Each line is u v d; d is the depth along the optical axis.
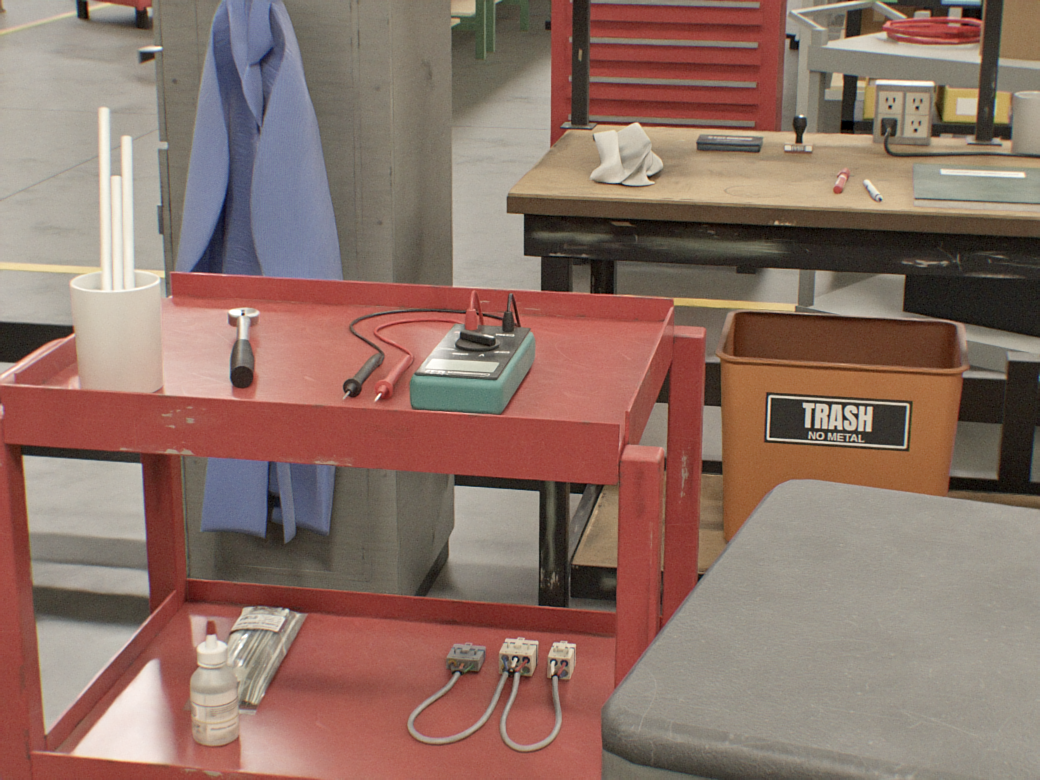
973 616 0.247
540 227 2.939
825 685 0.227
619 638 1.632
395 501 3.246
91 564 3.693
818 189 2.946
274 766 1.798
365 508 3.259
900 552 0.268
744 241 2.891
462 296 2.002
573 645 2.004
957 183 2.933
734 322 3.385
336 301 2.028
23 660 1.742
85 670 3.249
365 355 1.844
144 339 1.699
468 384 1.654
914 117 3.312
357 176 3.083
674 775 0.218
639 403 1.675
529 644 1.993
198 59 3.070
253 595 2.152
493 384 1.651
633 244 2.922
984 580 0.258
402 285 2.010
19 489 1.711
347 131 3.064
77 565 3.687
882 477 3.149
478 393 1.654
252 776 1.736
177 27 3.060
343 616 2.126
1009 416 3.543
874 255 2.864
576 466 1.591
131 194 1.754
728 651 0.236
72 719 1.861
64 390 1.651
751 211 2.840
